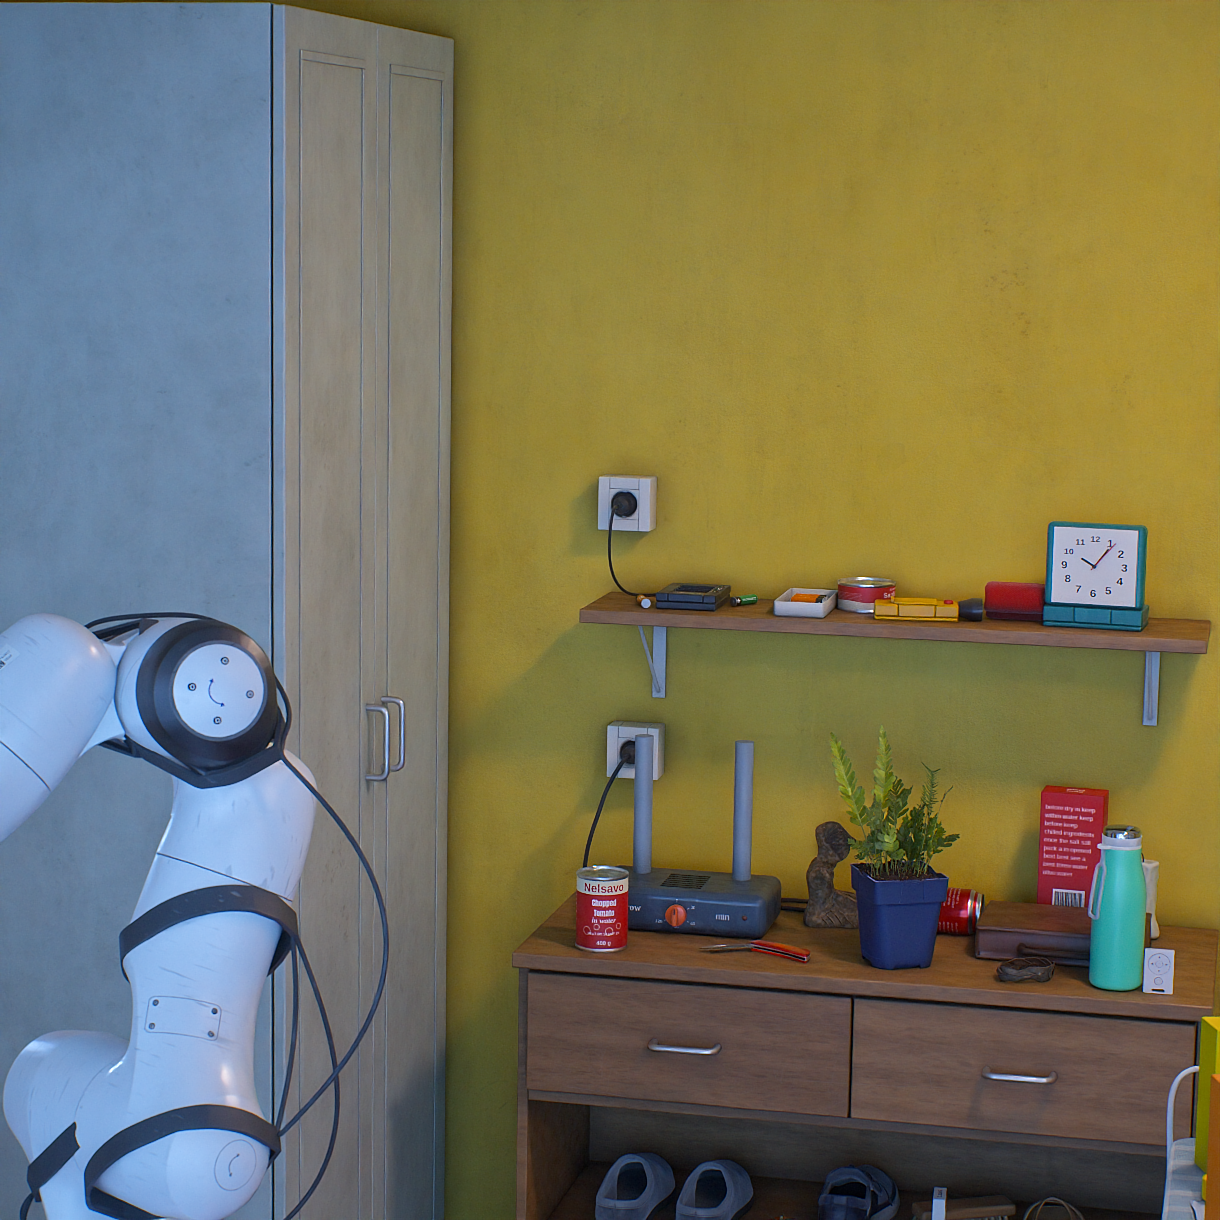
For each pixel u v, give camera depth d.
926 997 3.875
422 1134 4.387
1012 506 4.191
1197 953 4.058
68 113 3.616
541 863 4.437
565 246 4.290
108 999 3.778
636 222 4.260
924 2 4.118
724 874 4.210
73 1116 2.099
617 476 4.287
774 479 4.267
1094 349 4.132
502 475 4.363
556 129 4.268
